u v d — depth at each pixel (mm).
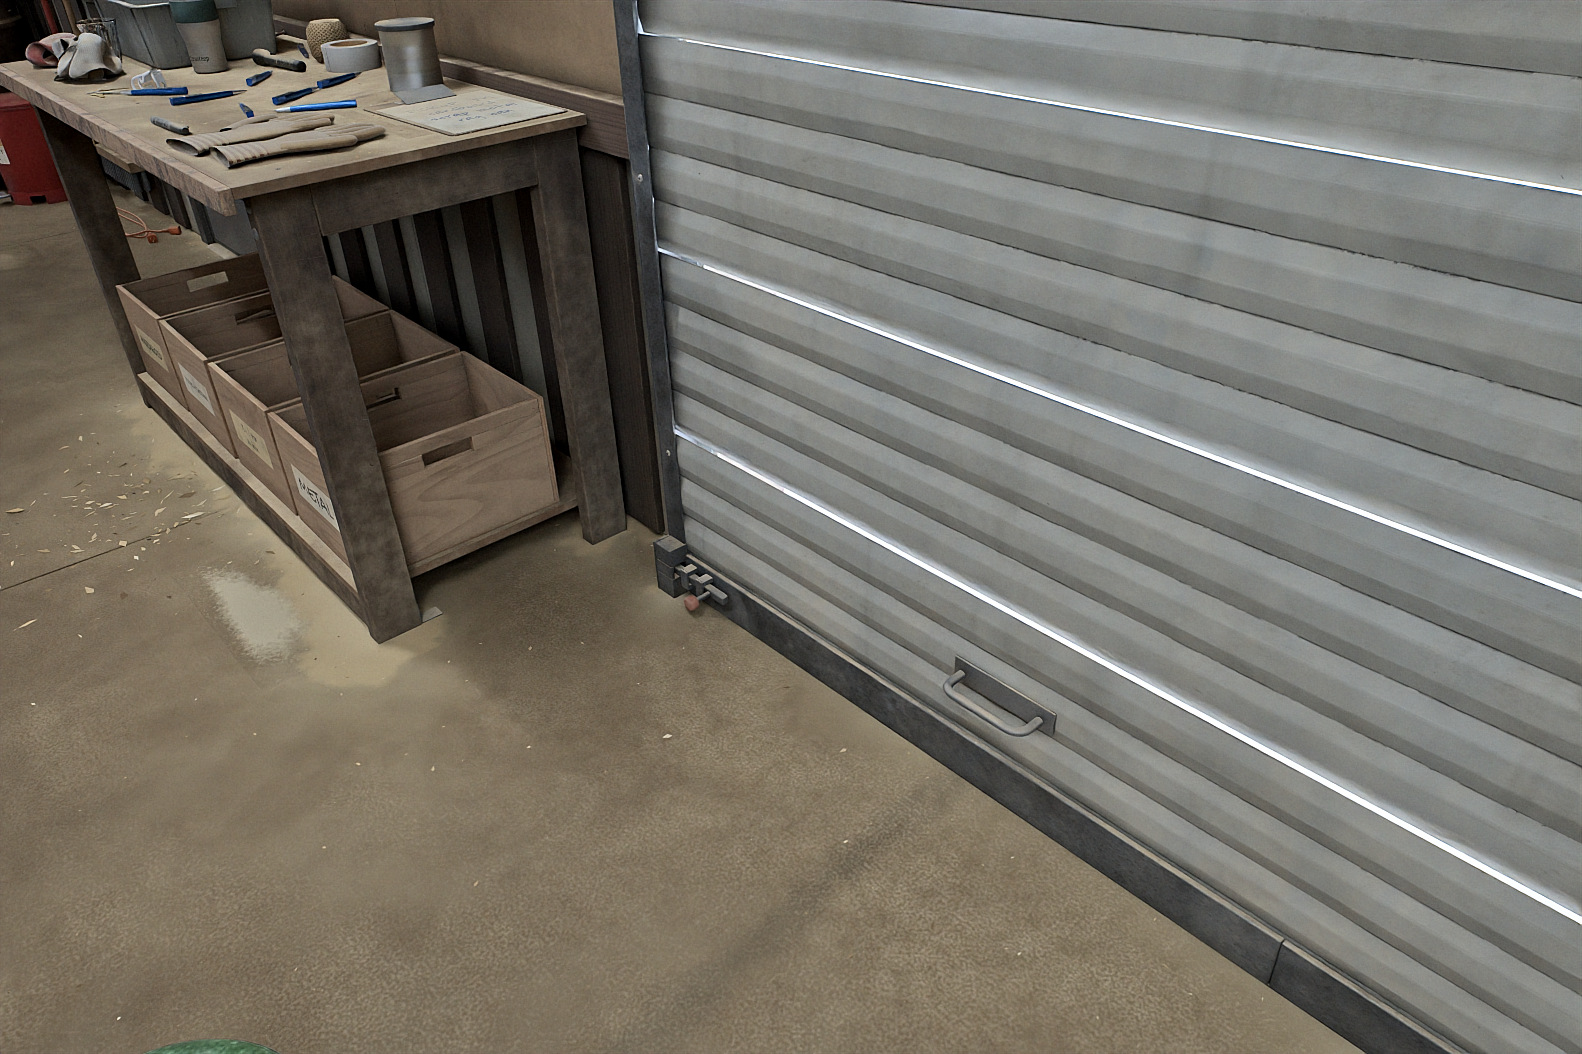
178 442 2814
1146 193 1167
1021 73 1233
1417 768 1178
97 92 2197
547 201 1972
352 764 1825
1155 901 1524
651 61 1696
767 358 1747
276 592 2242
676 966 1485
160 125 1925
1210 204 1119
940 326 1456
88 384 3131
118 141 1904
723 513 2002
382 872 1634
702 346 1868
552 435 2608
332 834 1699
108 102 2136
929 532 1616
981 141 1295
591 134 1940
